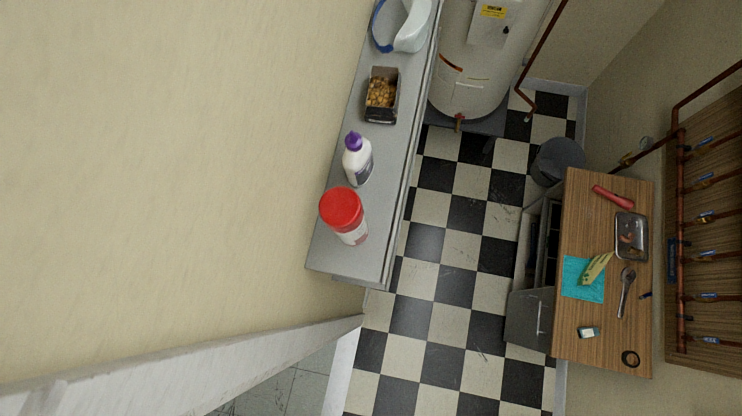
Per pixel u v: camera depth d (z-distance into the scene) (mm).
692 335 1214
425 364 2107
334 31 591
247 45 340
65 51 182
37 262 188
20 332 189
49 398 200
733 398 1072
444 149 2456
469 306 2191
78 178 200
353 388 2074
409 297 2205
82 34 189
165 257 282
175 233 288
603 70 2280
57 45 178
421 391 2070
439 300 2200
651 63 1785
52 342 206
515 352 2123
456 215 2337
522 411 2043
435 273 2242
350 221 524
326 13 537
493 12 1307
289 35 426
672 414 1262
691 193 1335
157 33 234
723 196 1202
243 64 339
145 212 252
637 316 1407
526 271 2137
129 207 238
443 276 2237
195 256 322
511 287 2219
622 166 1730
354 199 532
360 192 719
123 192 231
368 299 2203
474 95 1858
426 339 2142
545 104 2543
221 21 295
